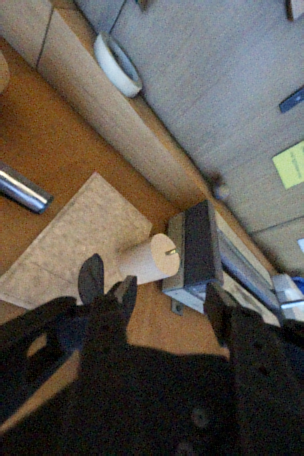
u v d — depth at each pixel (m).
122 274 0.295
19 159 0.249
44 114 0.312
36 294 0.200
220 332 0.088
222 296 0.096
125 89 0.345
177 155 0.455
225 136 0.492
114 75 0.325
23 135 0.268
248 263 0.475
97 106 0.365
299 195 0.606
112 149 0.424
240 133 0.482
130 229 0.357
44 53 0.317
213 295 0.104
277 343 0.052
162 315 0.338
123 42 0.381
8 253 0.199
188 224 0.408
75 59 0.316
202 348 0.389
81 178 0.318
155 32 0.366
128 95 0.359
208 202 0.406
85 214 0.290
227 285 0.343
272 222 0.716
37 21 0.292
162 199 0.513
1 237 0.200
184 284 0.322
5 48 0.308
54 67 0.329
